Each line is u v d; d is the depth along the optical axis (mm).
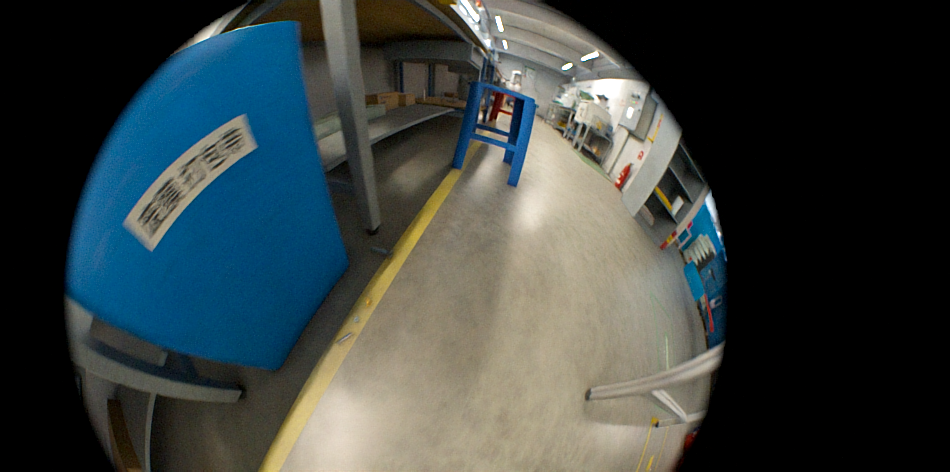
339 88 185
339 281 486
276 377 377
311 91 533
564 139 1924
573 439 255
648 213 579
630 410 223
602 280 461
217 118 69
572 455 232
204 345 174
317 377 379
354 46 110
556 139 1654
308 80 463
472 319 428
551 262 497
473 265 495
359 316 441
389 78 836
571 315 413
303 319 406
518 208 617
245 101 81
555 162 978
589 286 452
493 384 358
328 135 581
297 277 331
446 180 694
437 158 804
